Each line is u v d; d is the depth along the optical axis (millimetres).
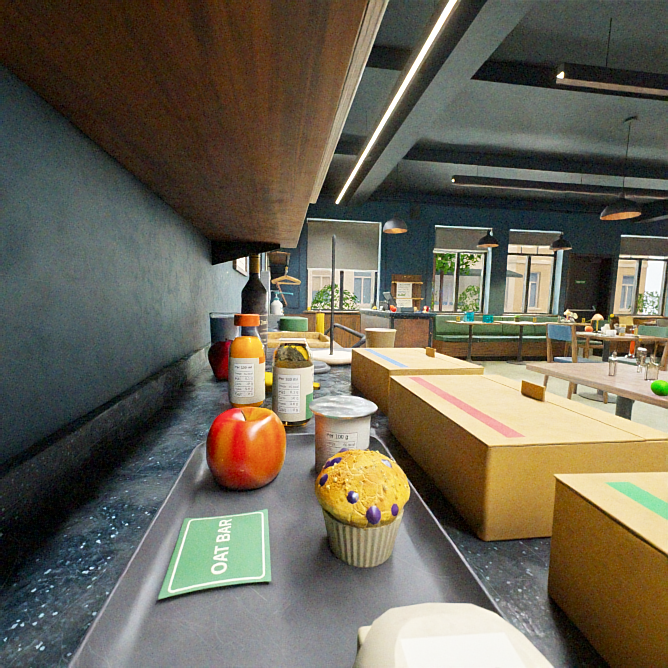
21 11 201
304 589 198
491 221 6509
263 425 298
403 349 711
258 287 926
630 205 3604
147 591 193
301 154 382
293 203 576
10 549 231
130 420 423
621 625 158
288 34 211
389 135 3639
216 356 684
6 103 252
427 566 216
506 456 241
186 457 366
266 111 297
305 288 6121
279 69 243
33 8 198
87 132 344
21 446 268
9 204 254
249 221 717
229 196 545
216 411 516
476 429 267
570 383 3673
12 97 257
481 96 3297
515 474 244
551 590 201
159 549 221
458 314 6561
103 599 194
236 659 160
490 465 240
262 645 166
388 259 6290
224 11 196
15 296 260
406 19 2425
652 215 6566
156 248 549
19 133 264
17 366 263
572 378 1560
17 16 204
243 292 924
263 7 192
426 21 2439
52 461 280
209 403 555
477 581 188
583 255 6850
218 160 404
